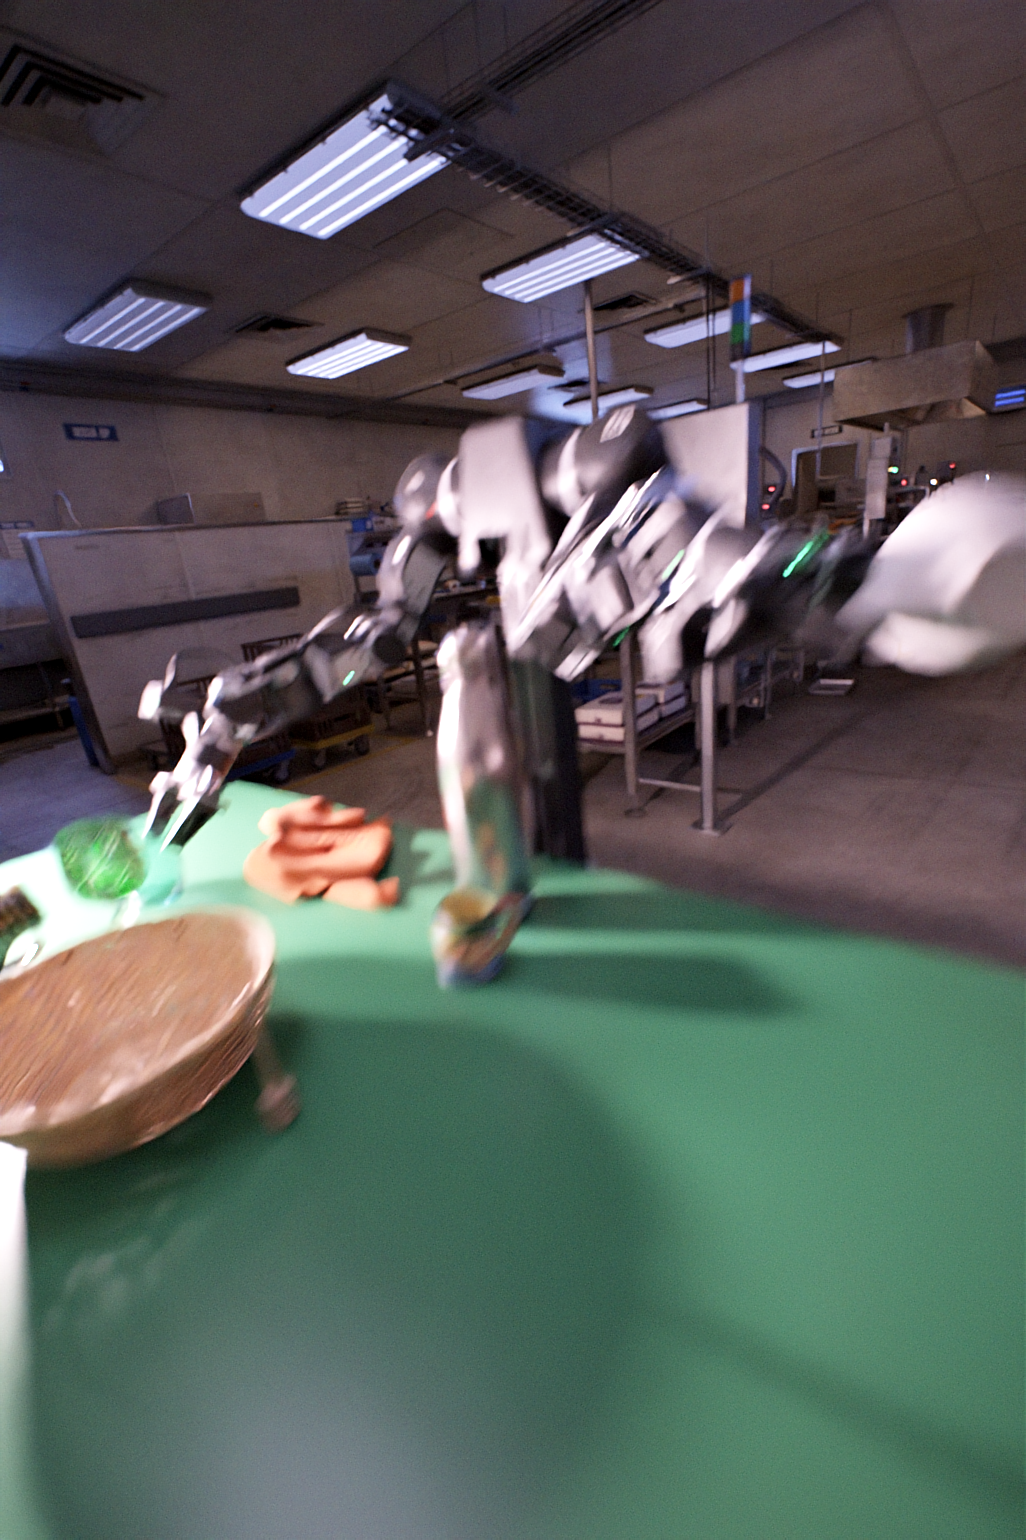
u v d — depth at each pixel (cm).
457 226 413.7
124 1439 31.1
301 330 563.1
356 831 95.1
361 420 844.0
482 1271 36.6
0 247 379.9
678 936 64.6
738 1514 26.6
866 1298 33.4
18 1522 28.7
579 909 71.2
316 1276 37.3
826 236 492.7
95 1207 43.0
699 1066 48.8
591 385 550.7
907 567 36.6
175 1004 62.8
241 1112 49.3
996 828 231.9
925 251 544.7
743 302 189.5
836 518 536.4
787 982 56.6
